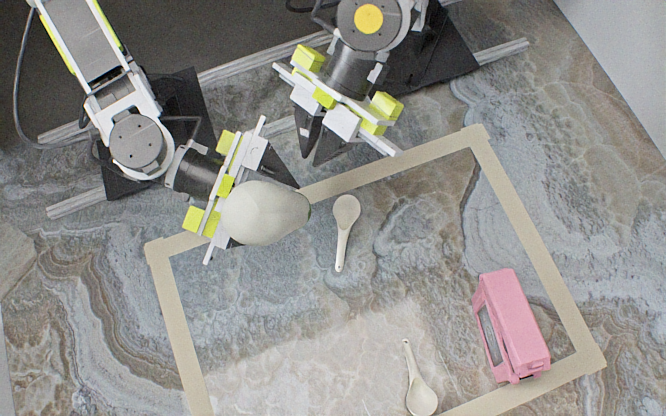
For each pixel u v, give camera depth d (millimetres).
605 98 1012
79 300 917
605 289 867
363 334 866
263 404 832
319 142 642
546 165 963
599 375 814
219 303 901
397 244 922
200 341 877
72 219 980
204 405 836
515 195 943
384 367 844
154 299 910
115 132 583
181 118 704
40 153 1044
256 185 609
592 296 864
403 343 851
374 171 979
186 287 915
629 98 992
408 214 942
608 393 802
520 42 1054
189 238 950
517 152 976
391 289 892
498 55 1046
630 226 907
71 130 1038
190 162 669
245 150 683
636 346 827
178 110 1015
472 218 932
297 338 870
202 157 680
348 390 833
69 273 938
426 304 879
